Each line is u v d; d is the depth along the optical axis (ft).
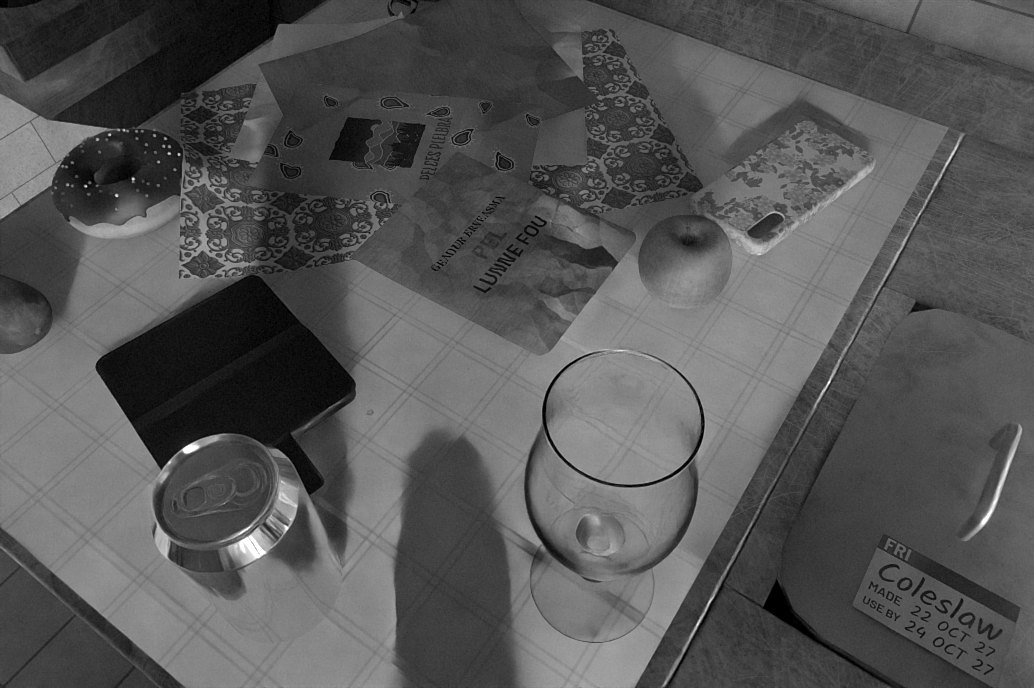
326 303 1.864
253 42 3.800
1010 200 2.053
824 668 1.376
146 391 1.705
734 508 1.549
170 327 1.807
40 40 2.875
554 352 1.774
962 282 1.891
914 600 1.410
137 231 1.942
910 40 2.138
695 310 1.842
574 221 2.006
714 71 2.384
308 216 2.030
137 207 1.902
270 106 2.290
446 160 2.139
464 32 2.491
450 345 1.788
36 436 1.658
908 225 2.004
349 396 1.681
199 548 1.089
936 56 2.109
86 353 1.784
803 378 1.727
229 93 2.331
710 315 1.833
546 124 2.232
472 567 1.483
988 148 2.173
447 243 1.965
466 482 1.587
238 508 1.122
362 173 2.110
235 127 2.234
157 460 1.585
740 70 2.385
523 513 1.546
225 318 1.821
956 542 1.475
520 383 1.726
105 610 1.442
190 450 1.172
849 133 2.209
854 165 2.080
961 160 2.146
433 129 2.212
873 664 1.363
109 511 1.557
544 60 2.401
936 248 1.956
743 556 1.496
